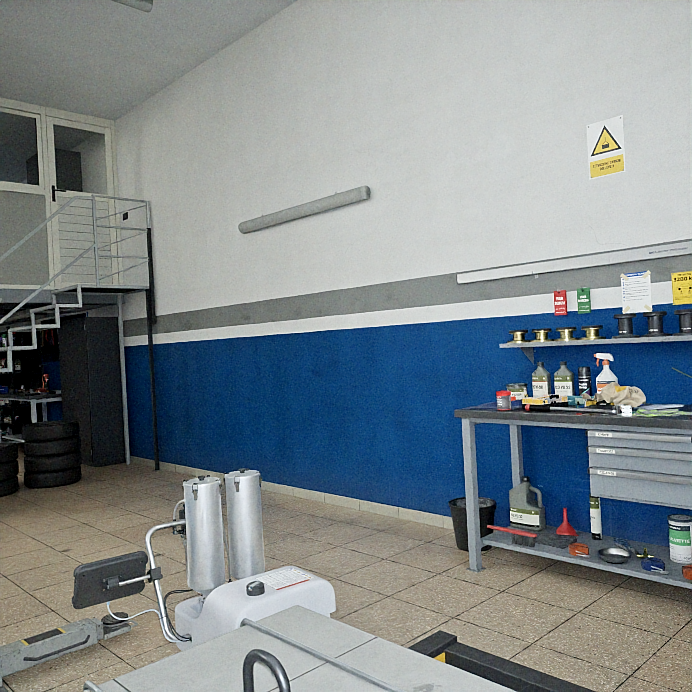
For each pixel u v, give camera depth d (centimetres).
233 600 239.9
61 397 813.5
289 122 542.7
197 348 661.4
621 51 343.4
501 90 396.3
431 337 442.6
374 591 333.6
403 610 308.1
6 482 621.1
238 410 612.7
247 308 596.0
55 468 650.6
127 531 473.3
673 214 327.8
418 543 408.8
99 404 760.6
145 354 743.4
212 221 632.6
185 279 673.3
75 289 702.5
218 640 156.4
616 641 266.1
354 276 494.1
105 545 441.0
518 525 374.6
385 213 468.7
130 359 771.3
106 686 137.4
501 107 396.7
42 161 720.1
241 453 611.8
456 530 392.5
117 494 602.5
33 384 1011.4
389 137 463.2
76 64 623.5
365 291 486.2
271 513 502.8
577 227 364.6
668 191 329.1
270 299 570.6
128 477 684.2
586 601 307.2
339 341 508.8
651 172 334.7
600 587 323.0
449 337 431.7
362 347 490.8
